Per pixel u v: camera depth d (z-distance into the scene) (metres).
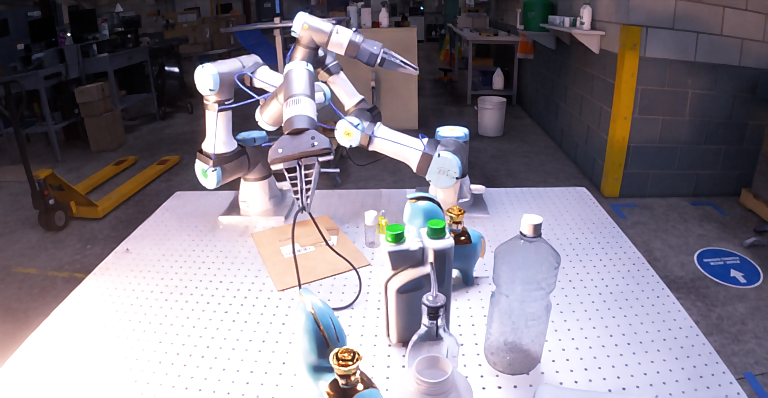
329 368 0.532
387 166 3.662
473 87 6.821
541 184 3.250
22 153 2.355
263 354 0.716
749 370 1.422
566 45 3.711
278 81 0.997
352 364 0.487
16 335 1.665
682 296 1.923
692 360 0.644
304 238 1.065
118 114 4.456
